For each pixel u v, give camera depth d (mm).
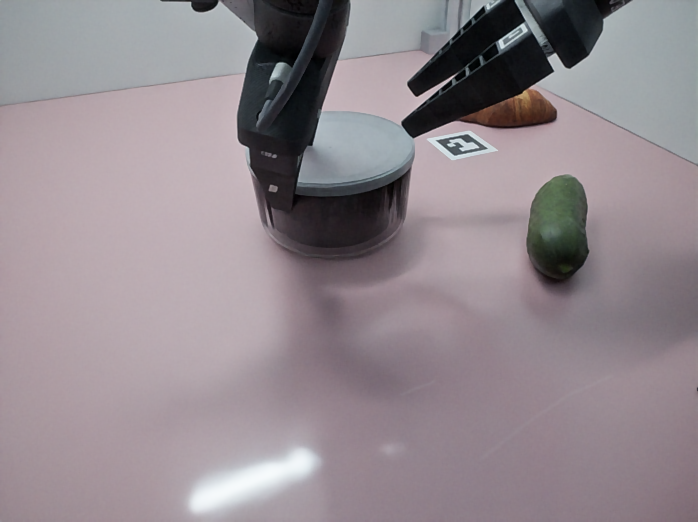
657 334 364
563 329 370
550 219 405
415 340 365
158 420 316
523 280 415
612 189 528
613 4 324
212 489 279
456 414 314
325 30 272
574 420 309
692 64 543
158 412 321
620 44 623
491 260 437
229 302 402
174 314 392
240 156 610
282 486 280
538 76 314
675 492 272
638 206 500
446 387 331
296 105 281
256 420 314
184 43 807
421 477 282
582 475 281
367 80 822
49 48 747
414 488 277
